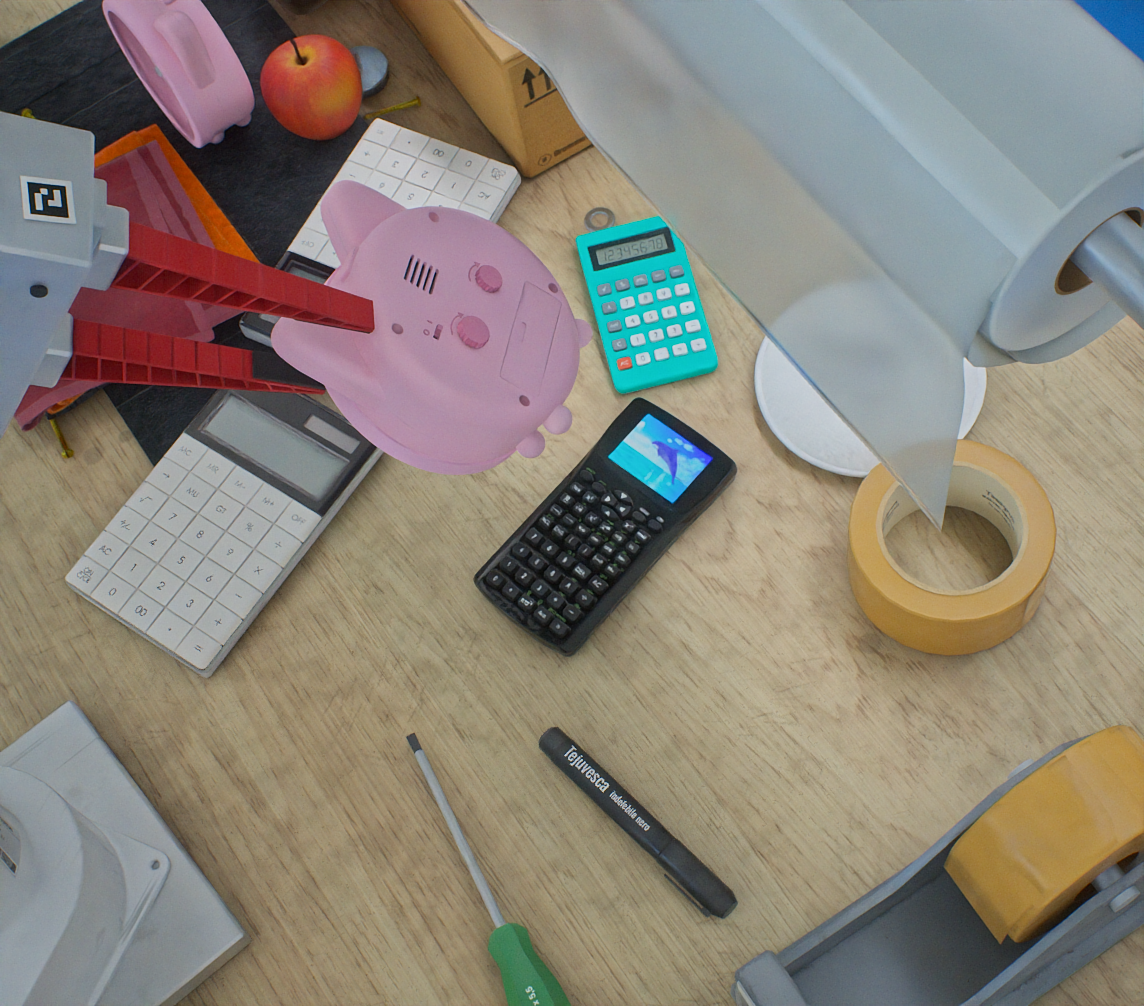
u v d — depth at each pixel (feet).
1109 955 3.088
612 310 3.738
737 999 3.044
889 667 3.365
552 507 3.523
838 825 3.241
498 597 3.460
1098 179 2.063
